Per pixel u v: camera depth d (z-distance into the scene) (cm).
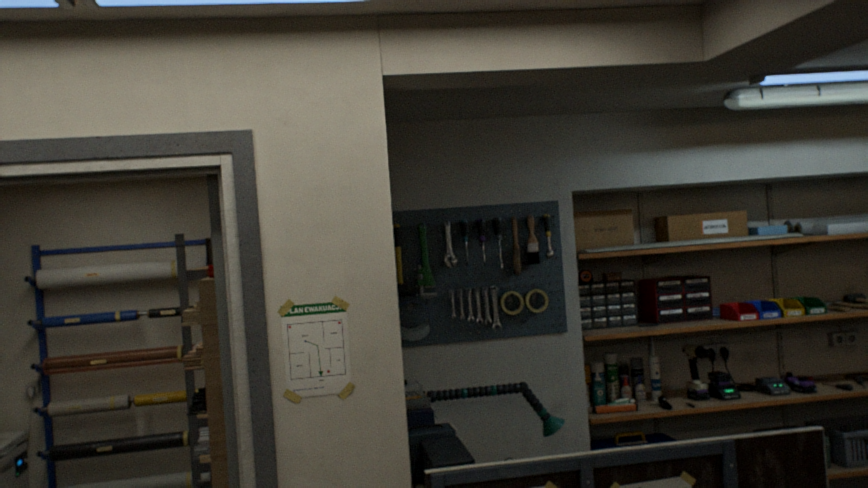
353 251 190.6
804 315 399.5
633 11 201.6
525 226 373.3
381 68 192.0
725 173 390.0
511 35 196.7
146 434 540.1
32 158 179.2
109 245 536.9
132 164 183.0
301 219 188.7
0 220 526.8
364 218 191.0
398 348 192.1
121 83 182.7
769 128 393.5
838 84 340.1
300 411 188.5
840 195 450.8
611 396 407.7
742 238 394.3
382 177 191.7
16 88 179.4
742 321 394.1
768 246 444.1
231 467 198.3
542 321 374.4
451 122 369.4
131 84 183.0
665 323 405.5
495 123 372.5
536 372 375.1
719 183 414.9
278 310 187.7
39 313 526.4
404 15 192.7
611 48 200.7
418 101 314.0
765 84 335.8
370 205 191.2
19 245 528.5
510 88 300.5
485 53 195.7
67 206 533.0
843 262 450.9
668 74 218.1
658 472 205.2
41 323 513.5
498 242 367.8
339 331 189.9
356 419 190.5
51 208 531.5
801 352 446.8
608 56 200.5
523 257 373.1
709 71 218.4
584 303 403.7
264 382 186.7
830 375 444.2
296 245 188.5
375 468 191.2
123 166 182.7
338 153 190.1
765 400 394.2
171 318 542.8
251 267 186.3
